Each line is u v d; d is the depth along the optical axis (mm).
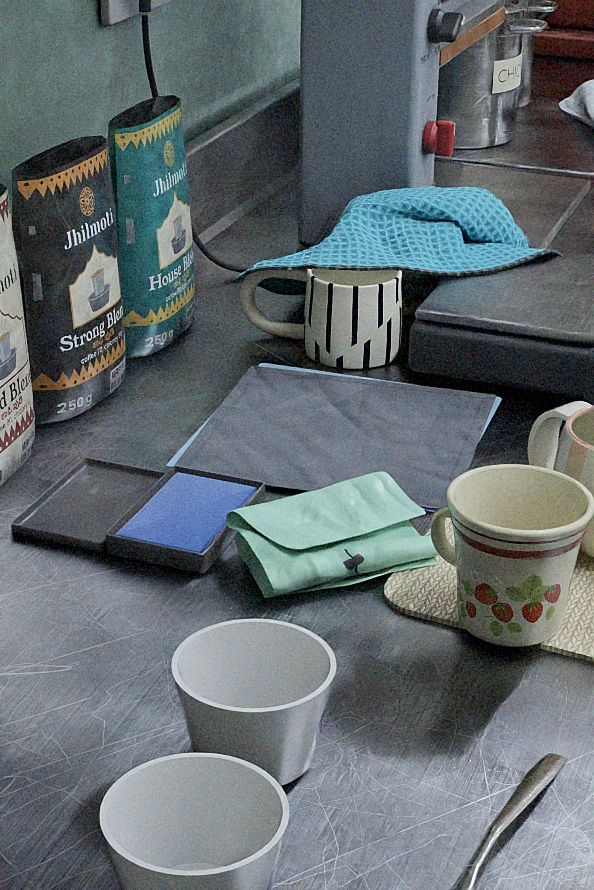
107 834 687
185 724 864
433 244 1367
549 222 1647
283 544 991
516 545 886
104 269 1212
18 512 1082
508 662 923
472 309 1268
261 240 1617
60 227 1153
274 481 1122
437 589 990
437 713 877
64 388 1198
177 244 1331
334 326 1300
